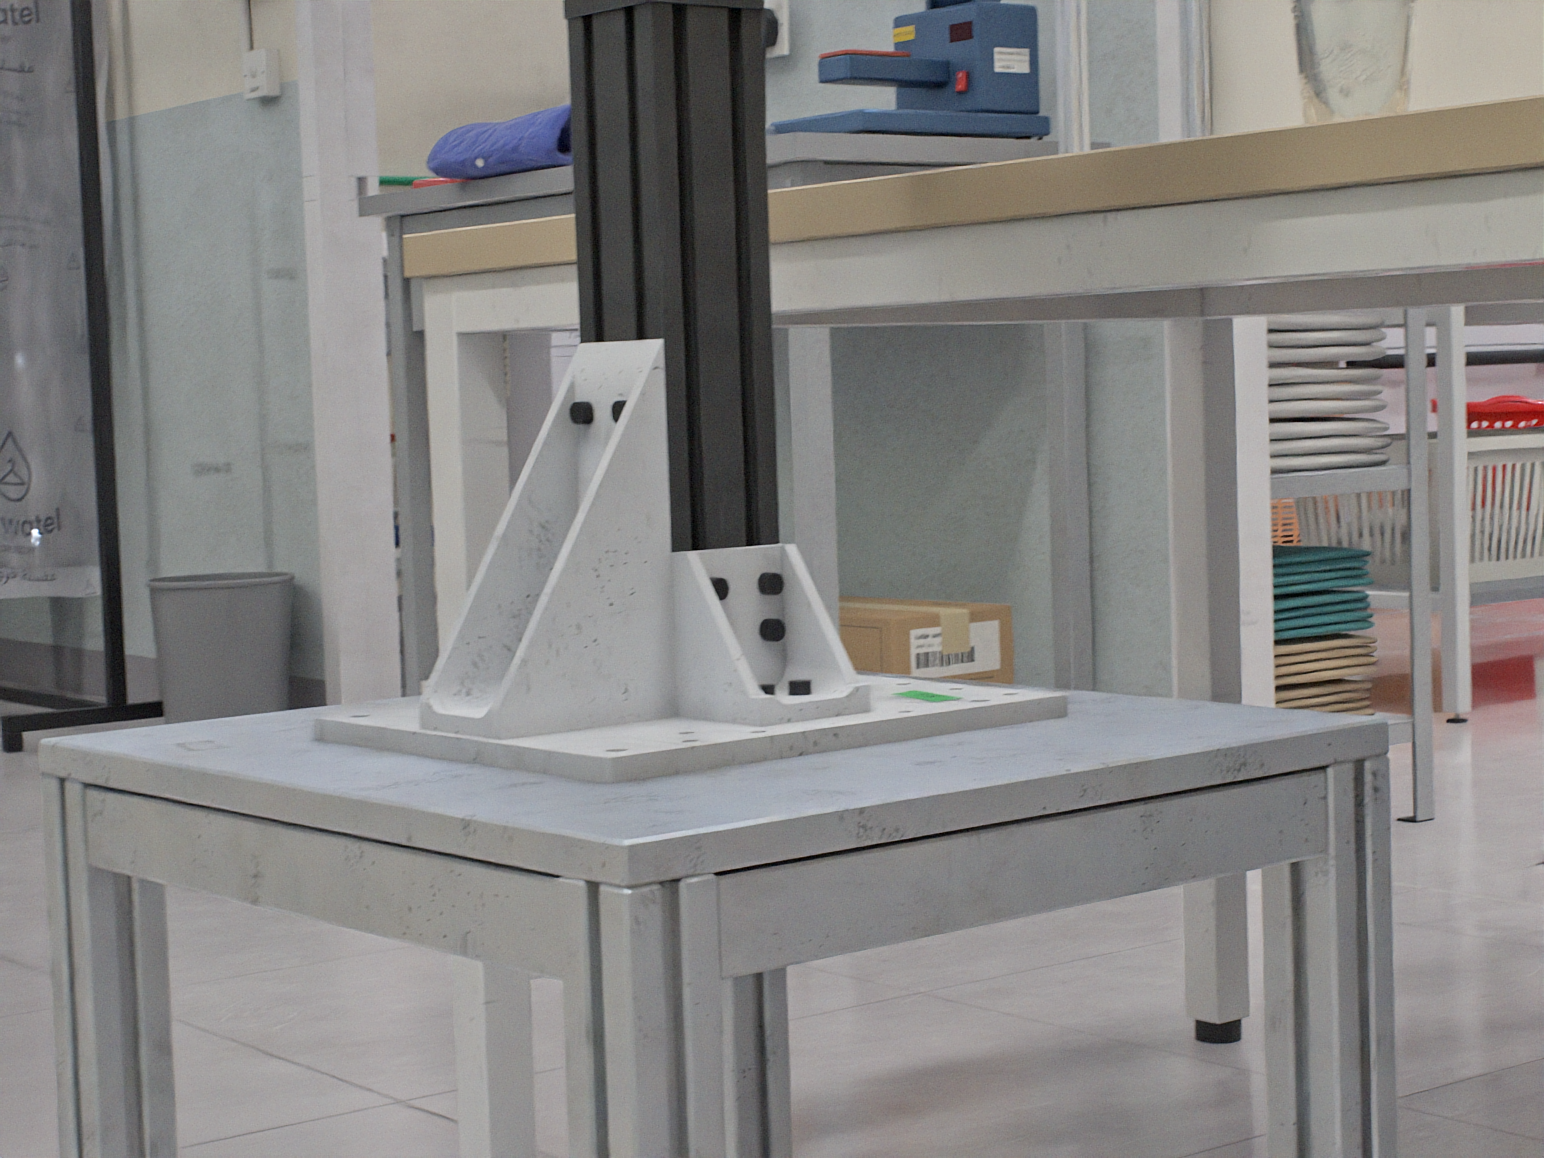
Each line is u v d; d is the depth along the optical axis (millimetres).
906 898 1017
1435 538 4967
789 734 1124
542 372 5923
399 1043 2700
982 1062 2546
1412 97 2399
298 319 5171
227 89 5331
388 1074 2578
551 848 964
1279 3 2506
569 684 1153
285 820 1108
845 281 1695
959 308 2355
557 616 1148
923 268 1637
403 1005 2867
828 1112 2391
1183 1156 2222
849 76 3309
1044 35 3548
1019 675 3668
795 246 1731
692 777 1077
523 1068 2116
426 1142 2340
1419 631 3767
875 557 3887
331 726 1225
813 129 3317
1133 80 3430
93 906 1252
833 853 1000
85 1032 1258
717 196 1194
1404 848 3585
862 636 3344
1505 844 3590
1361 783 1182
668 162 1177
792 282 1736
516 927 988
